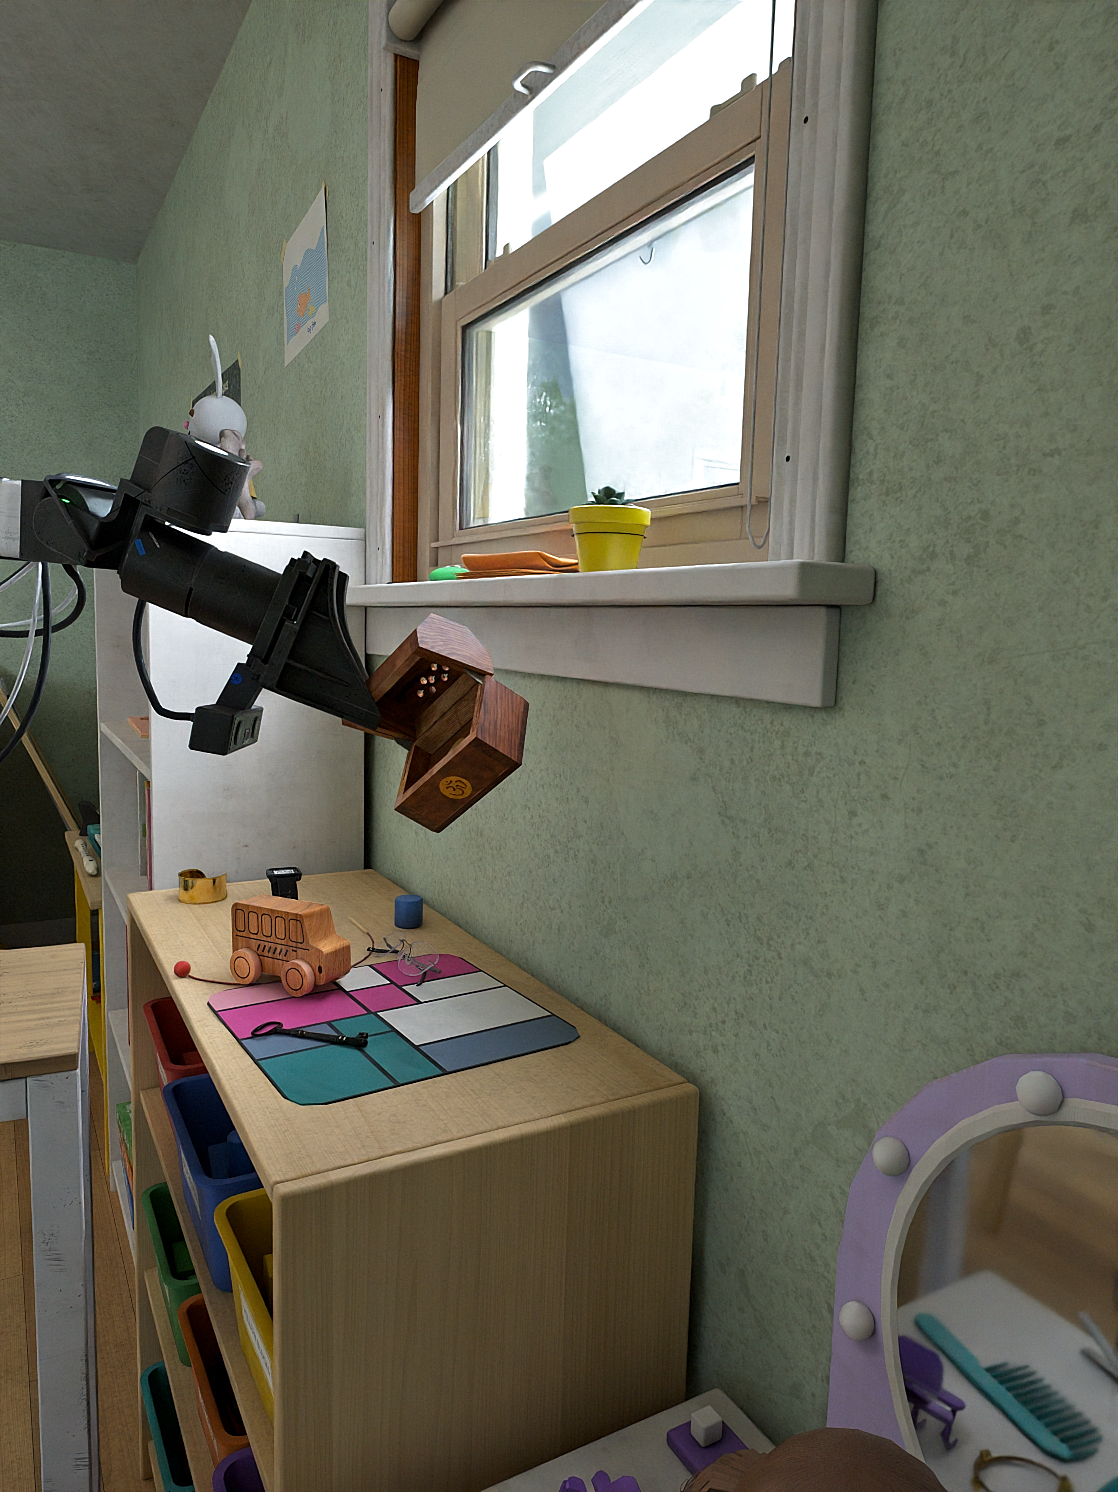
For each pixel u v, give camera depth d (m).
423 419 1.411
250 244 2.101
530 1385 0.765
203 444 0.712
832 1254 0.717
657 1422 0.765
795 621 0.705
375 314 1.421
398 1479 0.717
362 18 1.469
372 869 1.498
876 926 0.671
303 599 0.744
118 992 2.091
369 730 0.763
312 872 1.500
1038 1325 0.523
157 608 1.351
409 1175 0.693
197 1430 1.119
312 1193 0.659
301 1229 0.658
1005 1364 0.541
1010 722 0.578
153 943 1.134
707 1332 0.849
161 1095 1.327
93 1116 2.450
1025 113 0.556
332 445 1.663
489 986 1.024
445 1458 0.734
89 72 2.306
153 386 3.311
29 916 3.649
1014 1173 0.532
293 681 0.716
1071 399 0.539
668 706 0.867
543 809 1.070
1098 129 0.521
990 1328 0.548
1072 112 0.533
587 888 0.996
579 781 1.003
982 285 0.584
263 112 1.973
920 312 0.623
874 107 0.648
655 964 0.898
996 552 0.582
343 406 1.606
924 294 0.619
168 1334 1.266
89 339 3.528
